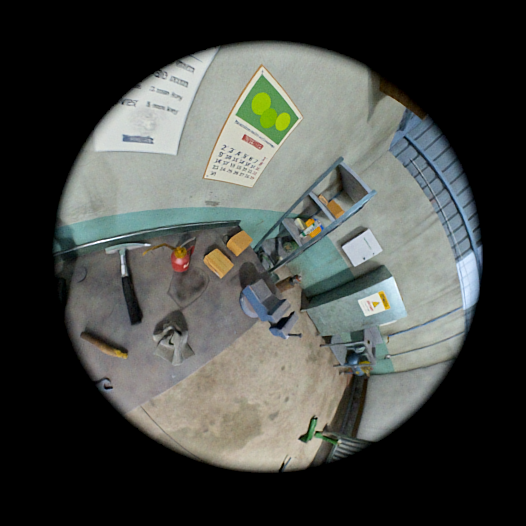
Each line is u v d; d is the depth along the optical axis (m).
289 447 0.465
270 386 0.984
